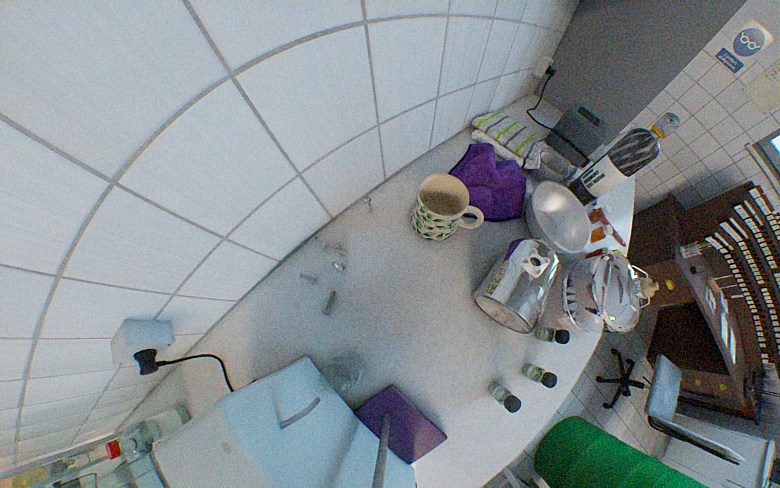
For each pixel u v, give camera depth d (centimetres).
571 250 24.8
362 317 29.7
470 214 35.2
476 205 35.2
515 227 34.3
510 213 33.7
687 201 44.2
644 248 63.2
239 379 24.6
